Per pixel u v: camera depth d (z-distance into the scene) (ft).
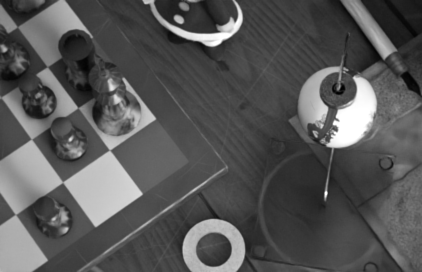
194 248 2.415
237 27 2.403
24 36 2.553
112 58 2.530
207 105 2.537
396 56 2.509
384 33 2.538
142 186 2.430
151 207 2.414
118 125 2.439
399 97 2.518
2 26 2.369
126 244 2.436
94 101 2.497
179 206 2.461
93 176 2.440
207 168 2.440
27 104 2.469
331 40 2.582
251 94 2.543
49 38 2.550
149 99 2.496
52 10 2.573
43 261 2.381
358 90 1.999
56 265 2.377
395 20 2.595
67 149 2.422
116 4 2.624
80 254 2.384
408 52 2.554
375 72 2.539
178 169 2.441
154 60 2.576
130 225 2.402
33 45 2.545
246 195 2.465
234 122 2.522
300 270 2.408
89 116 2.486
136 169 2.443
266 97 2.540
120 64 2.525
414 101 2.514
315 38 2.584
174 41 2.559
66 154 2.433
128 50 2.536
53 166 2.450
